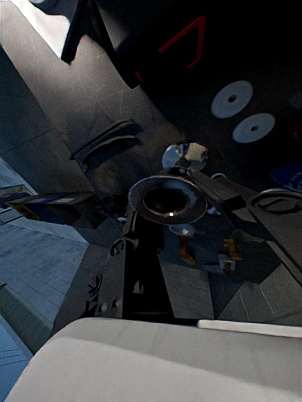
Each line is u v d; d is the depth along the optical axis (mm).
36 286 2639
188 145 230
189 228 328
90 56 202
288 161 202
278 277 391
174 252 568
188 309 1802
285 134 184
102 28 120
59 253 3575
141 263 52
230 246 362
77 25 183
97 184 426
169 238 501
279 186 234
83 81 230
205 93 185
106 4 95
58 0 168
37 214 1777
